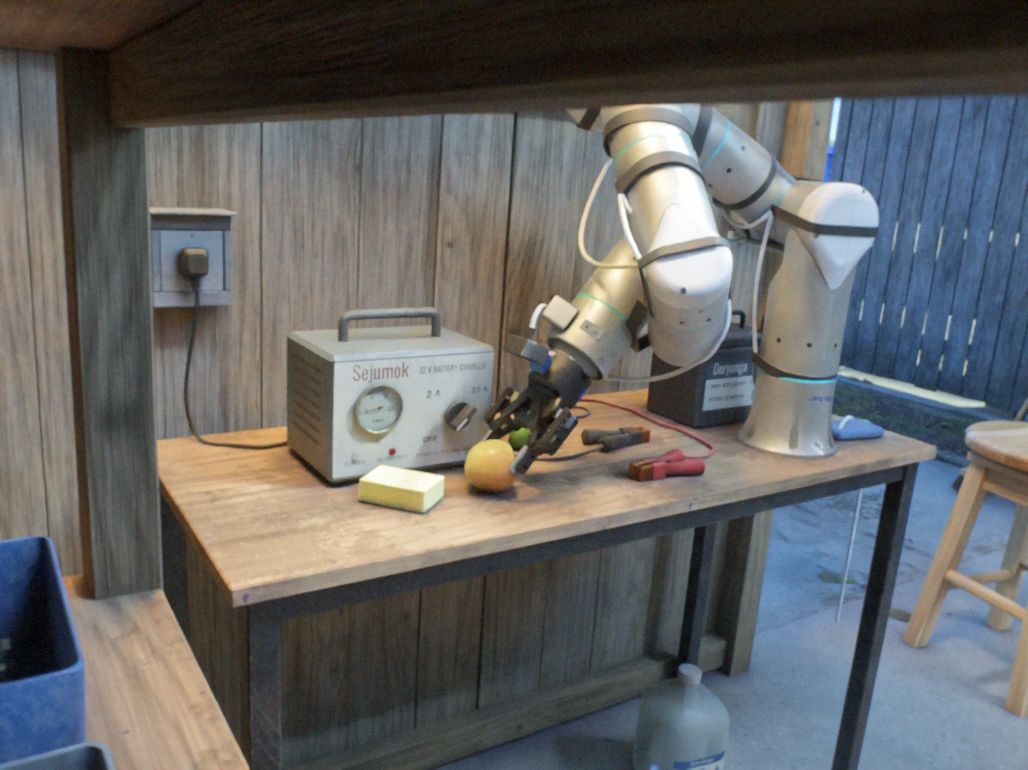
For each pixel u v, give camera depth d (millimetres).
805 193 1301
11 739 349
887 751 1848
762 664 2163
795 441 1361
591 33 125
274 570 872
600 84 125
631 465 1207
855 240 1281
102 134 495
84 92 485
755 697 2020
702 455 1310
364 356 1075
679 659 1975
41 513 1226
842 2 90
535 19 136
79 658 364
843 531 3056
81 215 499
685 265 993
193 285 1186
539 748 1792
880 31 86
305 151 1304
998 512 3337
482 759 1747
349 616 1550
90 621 532
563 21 130
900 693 2070
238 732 1483
